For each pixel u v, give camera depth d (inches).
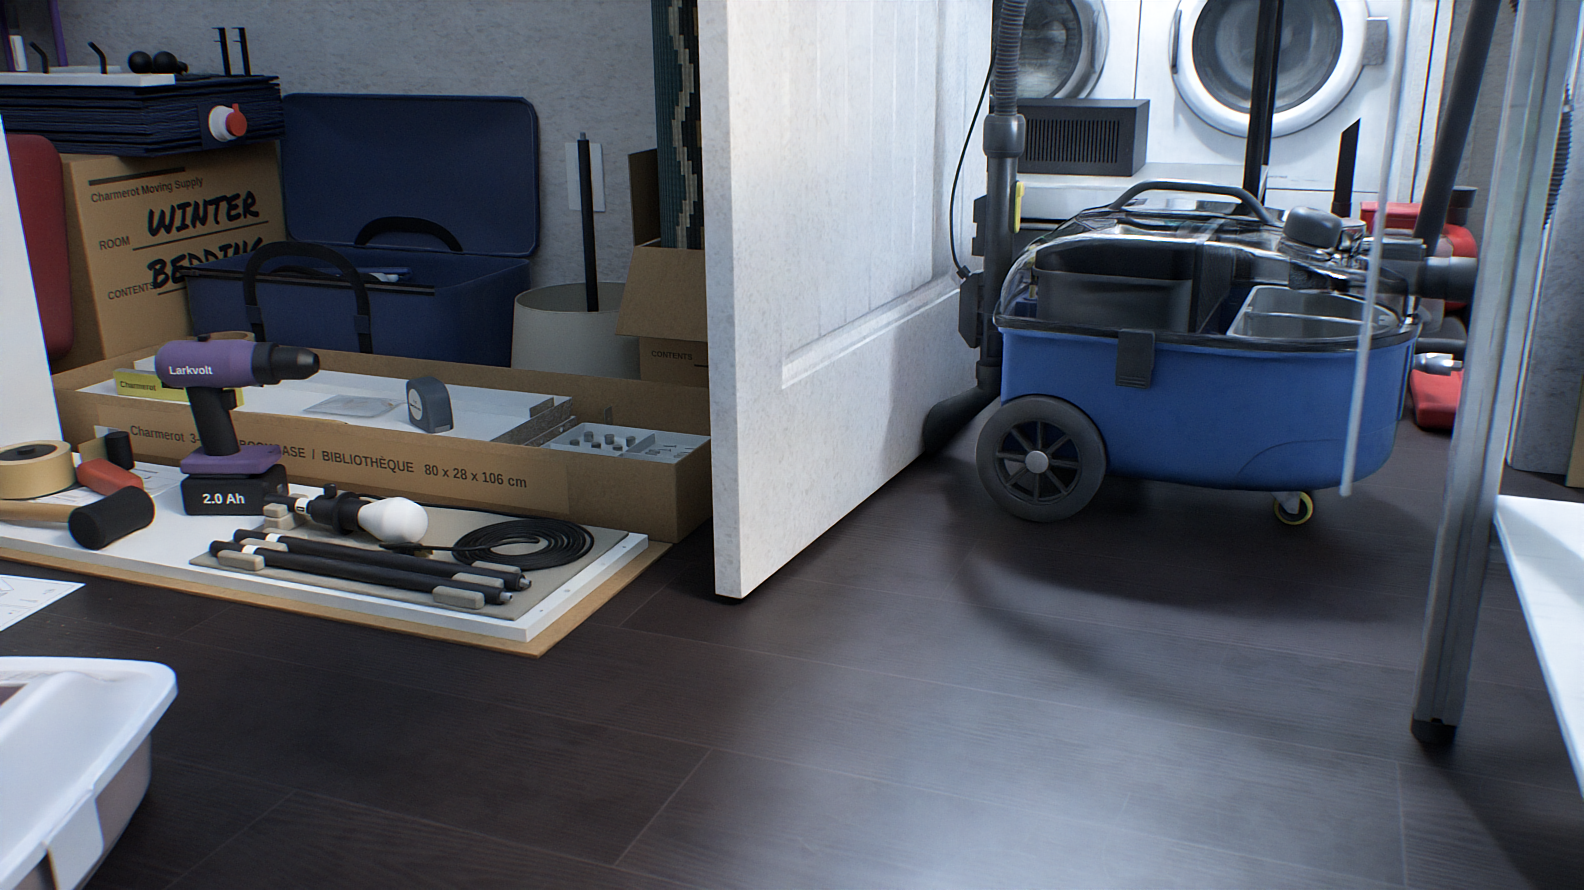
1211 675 52.81
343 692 52.28
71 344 85.95
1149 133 151.88
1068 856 41.76
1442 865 41.12
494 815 44.21
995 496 68.75
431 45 93.38
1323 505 70.34
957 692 51.74
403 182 96.73
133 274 89.00
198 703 51.57
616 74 88.89
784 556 62.32
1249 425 63.27
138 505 65.68
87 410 78.85
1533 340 73.49
